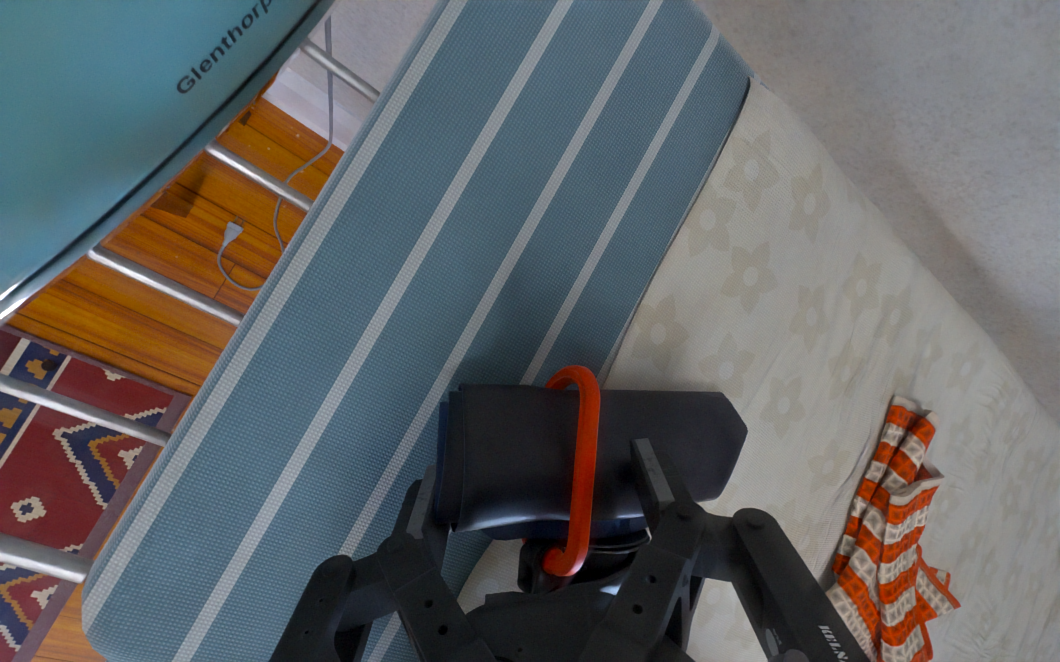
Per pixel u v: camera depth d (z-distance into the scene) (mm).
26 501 834
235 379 165
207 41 128
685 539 128
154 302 873
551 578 181
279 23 148
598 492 178
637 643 96
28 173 113
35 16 95
